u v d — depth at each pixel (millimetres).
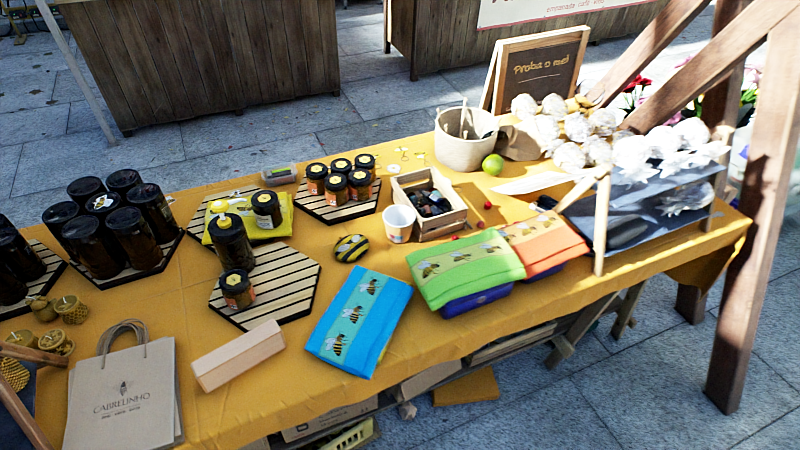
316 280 1140
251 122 3071
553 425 1646
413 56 3371
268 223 1205
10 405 757
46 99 3242
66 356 989
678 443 1608
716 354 1646
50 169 2667
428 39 3309
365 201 1345
